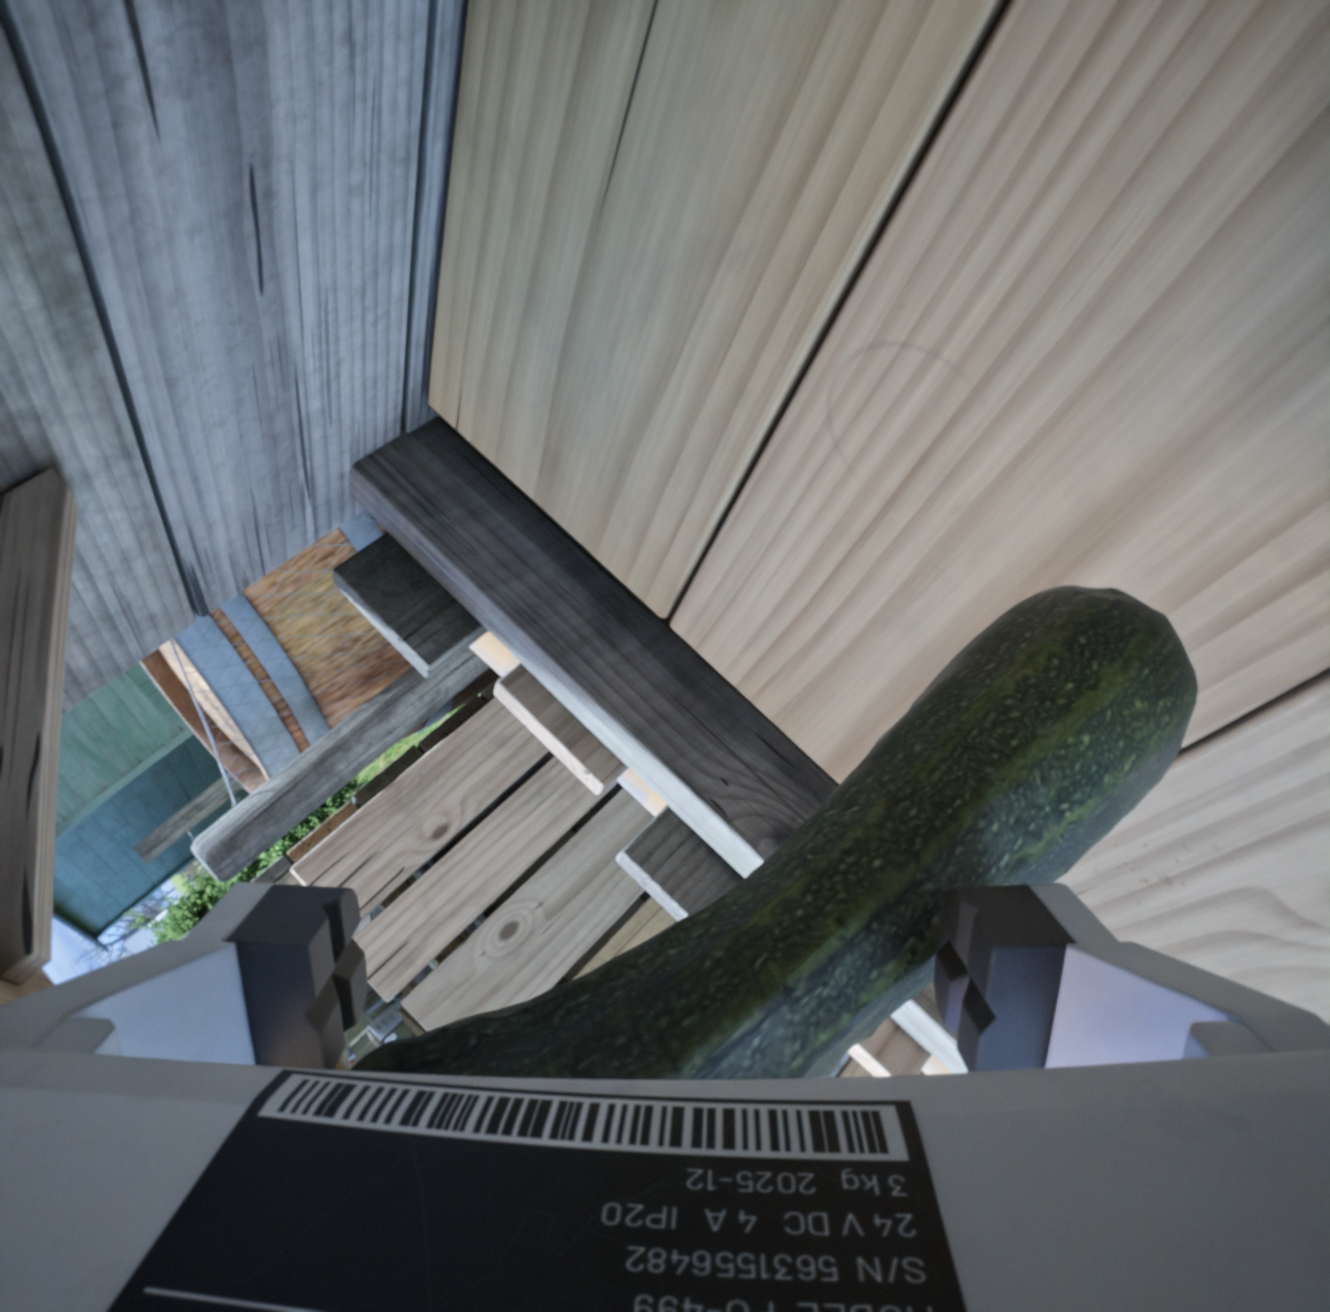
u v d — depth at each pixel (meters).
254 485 0.459
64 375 0.315
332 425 0.475
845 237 0.281
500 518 0.526
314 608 1.243
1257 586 0.257
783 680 0.450
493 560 0.512
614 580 0.526
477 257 0.408
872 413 0.318
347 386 0.460
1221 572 0.263
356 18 0.297
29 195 0.256
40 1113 0.054
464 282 0.425
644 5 0.273
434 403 0.511
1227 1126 0.053
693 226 0.318
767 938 0.105
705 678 0.512
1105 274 0.234
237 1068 0.061
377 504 0.521
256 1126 0.054
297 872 1.203
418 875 1.455
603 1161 0.052
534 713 0.511
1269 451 0.232
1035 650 0.138
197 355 0.361
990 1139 0.053
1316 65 0.178
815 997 0.102
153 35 0.249
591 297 0.376
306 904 0.103
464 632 0.523
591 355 0.398
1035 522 0.299
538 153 0.344
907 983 0.112
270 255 0.352
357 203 0.368
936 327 0.280
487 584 0.504
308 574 1.237
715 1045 0.095
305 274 0.376
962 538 0.325
